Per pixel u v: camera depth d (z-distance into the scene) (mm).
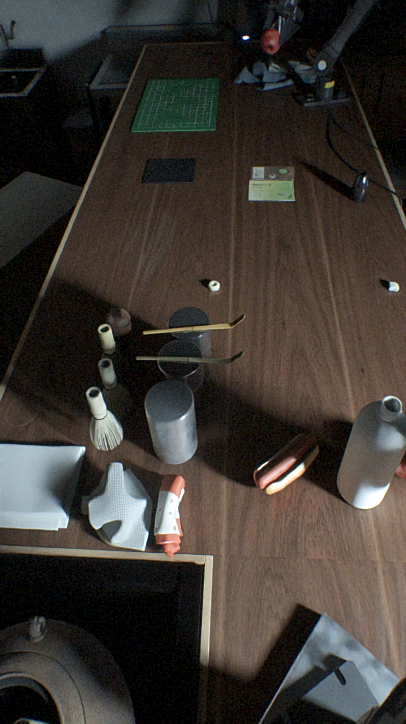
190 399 708
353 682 545
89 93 2536
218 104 1694
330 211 1218
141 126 1595
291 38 2219
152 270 1094
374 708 423
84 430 818
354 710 529
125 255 1136
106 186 1353
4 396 874
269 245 1135
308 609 619
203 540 685
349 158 1395
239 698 561
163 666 719
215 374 885
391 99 2339
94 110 2566
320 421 807
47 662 535
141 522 690
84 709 508
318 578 644
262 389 857
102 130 2528
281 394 848
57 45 2786
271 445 782
